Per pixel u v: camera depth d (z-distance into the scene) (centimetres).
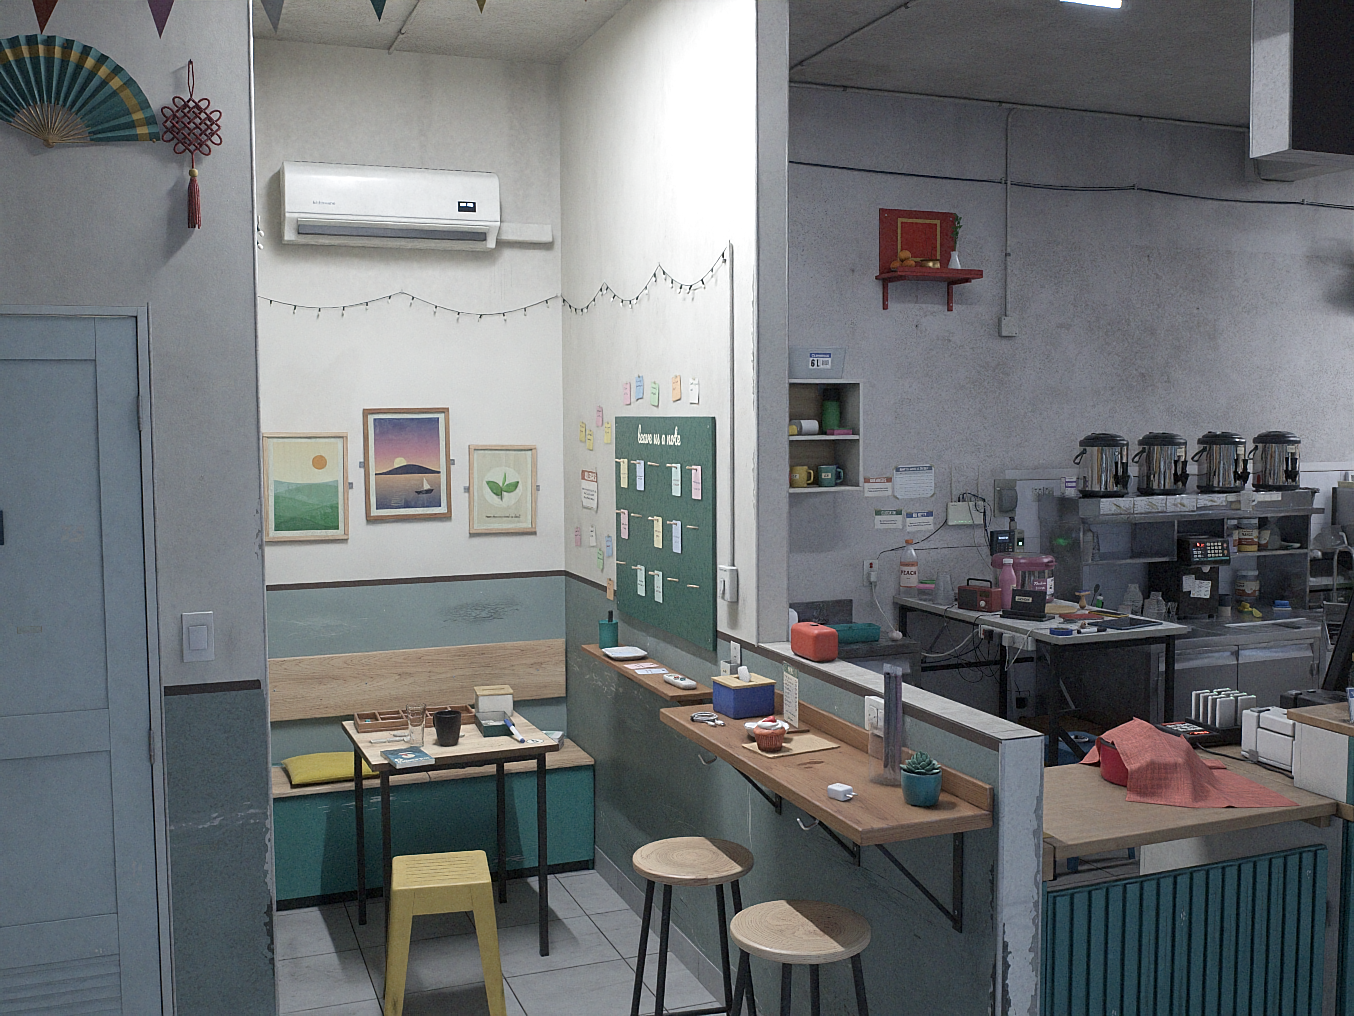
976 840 262.7
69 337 297.9
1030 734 256.9
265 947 322.2
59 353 297.3
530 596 532.9
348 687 505.3
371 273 502.0
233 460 312.6
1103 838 269.4
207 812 315.3
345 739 509.2
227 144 307.7
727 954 334.7
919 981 284.8
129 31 298.4
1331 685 347.0
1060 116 612.1
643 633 448.4
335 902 474.7
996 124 599.6
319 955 428.6
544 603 535.2
